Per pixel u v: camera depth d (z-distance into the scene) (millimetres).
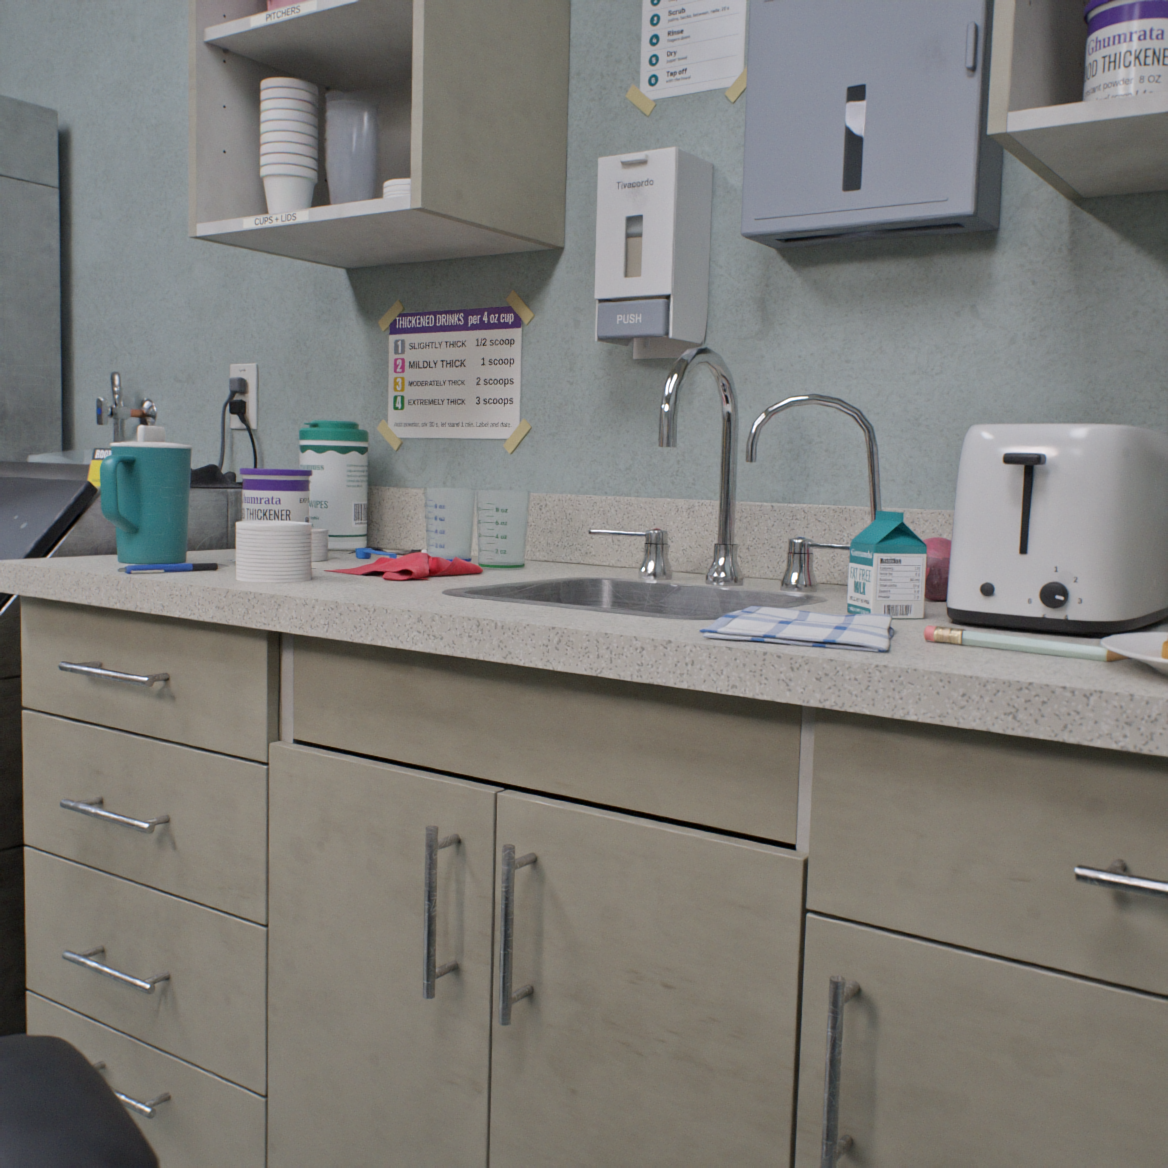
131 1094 1544
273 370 2162
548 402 1831
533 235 1733
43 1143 551
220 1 1787
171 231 2295
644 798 1108
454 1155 1239
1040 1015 901
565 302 1803
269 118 1782
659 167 1587
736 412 1505
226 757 1402
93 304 2442
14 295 2371
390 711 1279
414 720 1261
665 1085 1090
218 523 1969
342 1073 1324
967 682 876
